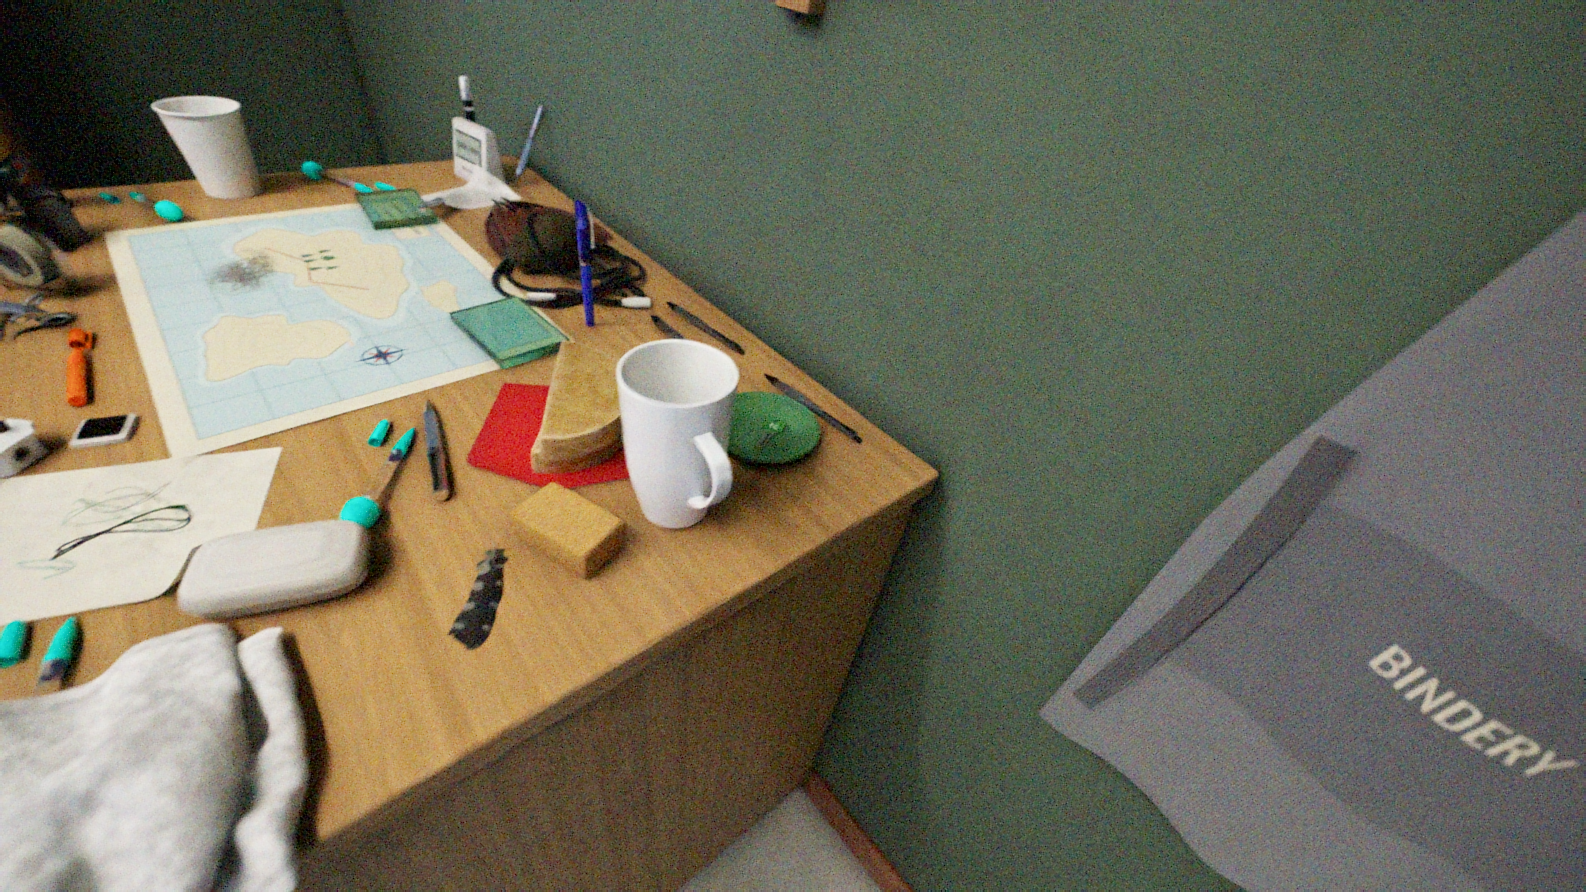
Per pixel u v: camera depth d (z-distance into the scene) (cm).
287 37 169.5
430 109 145.7
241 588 38.2
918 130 50.7
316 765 34.1
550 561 46.3
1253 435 40.2
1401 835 38.0
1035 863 73.2
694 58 68.5
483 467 52.5
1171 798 50.9
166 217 77.1
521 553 46.6
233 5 159.8
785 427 61.3
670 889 93.4
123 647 37.5
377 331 65.8
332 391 57.5
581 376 54.8
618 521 46.3
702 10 64.8
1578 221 24.9
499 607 42.9
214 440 51.0
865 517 54.5
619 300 75.7
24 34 141.8
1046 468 52.8
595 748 49.1
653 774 60.8
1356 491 34.1
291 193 89.0
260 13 163.6
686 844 84.3
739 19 61.3
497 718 37.2
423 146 161.0
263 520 45.8
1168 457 44.8
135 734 29.3
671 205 82.4
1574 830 32.3
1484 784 33.5
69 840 27.2
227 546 39.9
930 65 47.9
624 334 71.8
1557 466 28.4
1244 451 40.9
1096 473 49.5
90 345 57.7
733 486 55.0
